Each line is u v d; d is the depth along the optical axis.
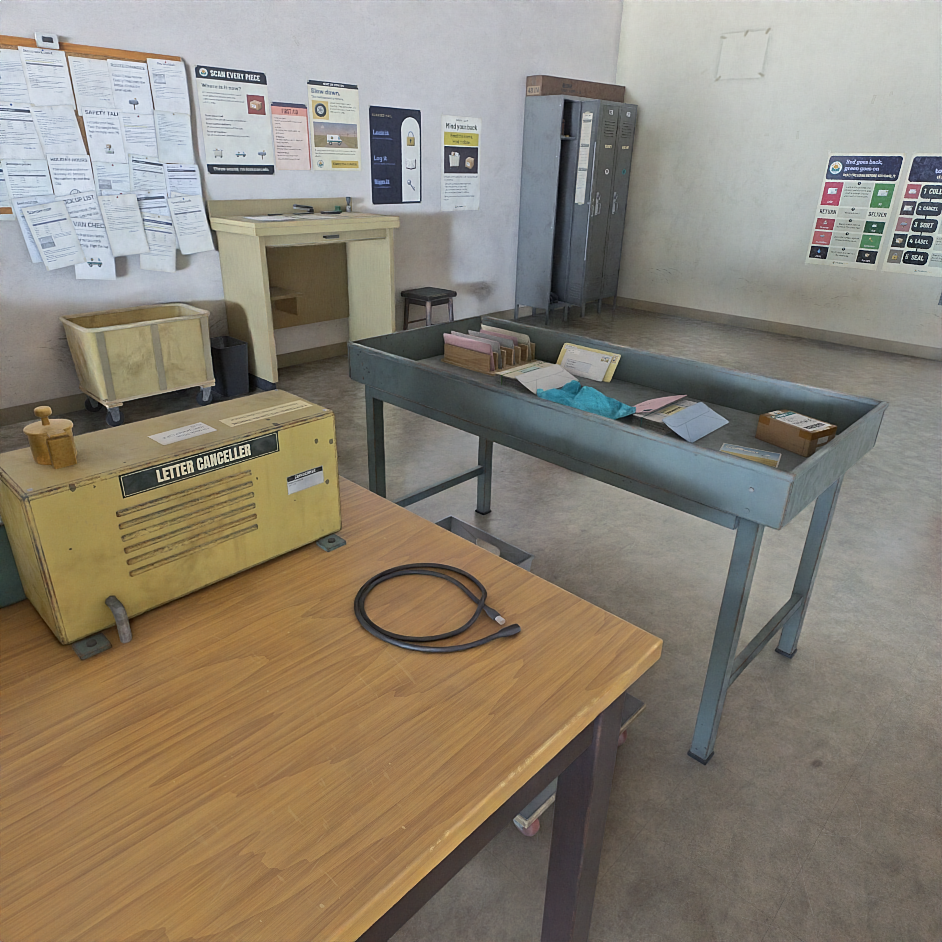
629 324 6.701
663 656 2.156
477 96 5.650
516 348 2.490
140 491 0.920
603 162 6.462
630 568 2.625
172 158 4.065
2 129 3.451
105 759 0.752
